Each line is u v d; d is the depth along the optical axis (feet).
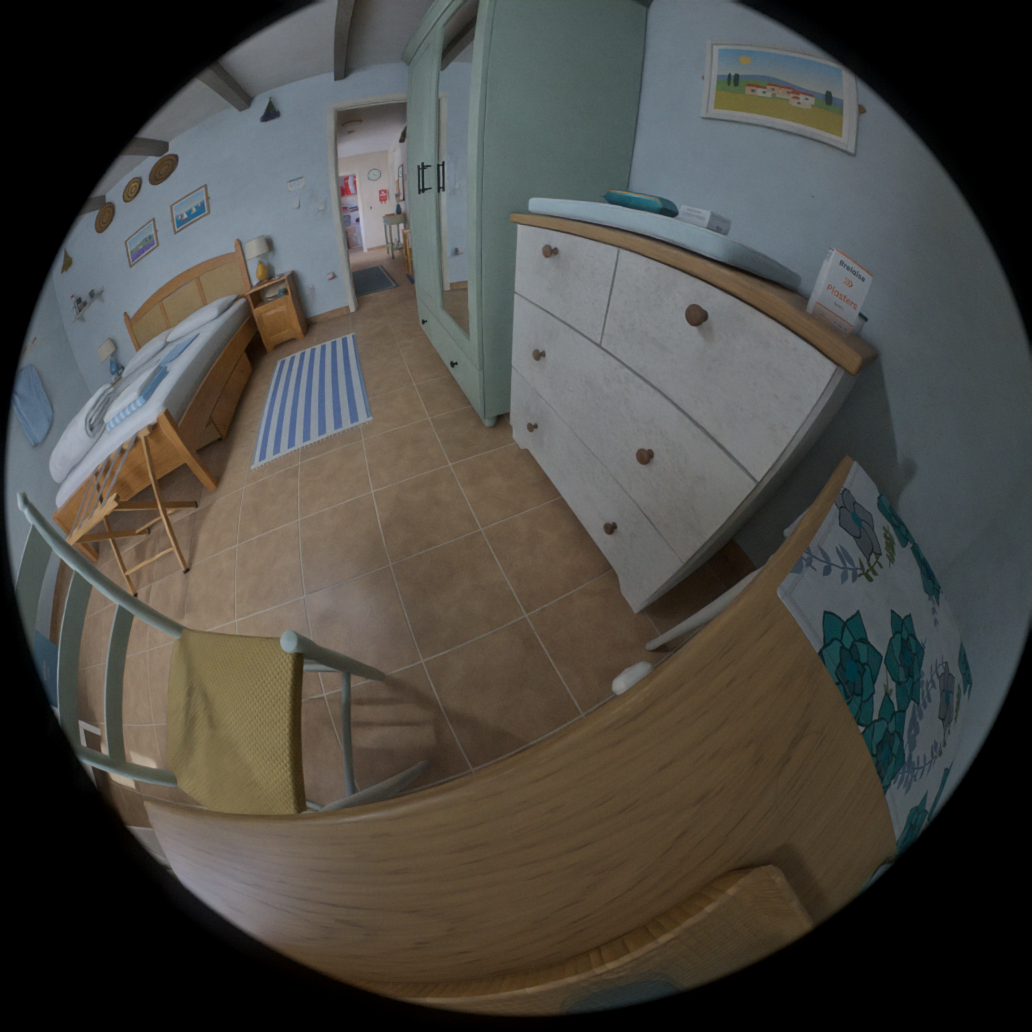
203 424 3.307
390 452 4.114
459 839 0.241
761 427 1.181
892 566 0.519
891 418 1.227
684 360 1.460
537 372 2.985
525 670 2.517
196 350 3.227
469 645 2.631
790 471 1.989
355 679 2.280
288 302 5.853
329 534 3.223
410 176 3.658
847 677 0.350
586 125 1.739
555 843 0.244
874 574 0.508
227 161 2.178
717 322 1.185
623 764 0.326
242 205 3.572
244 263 4.776
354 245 21.140
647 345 1.652
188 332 4.005
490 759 1.977
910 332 0.825
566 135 1.806
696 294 1.215
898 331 0.926
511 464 4.092
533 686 2.426
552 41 0.775
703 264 1.060
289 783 0.740
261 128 2.047
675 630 2.167
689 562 2.000
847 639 0.408
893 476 1.308
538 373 2.974
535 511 3.641
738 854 0.176
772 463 1.180
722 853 0.188
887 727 0.225
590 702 2.340
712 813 0.248
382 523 3.389
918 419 0.984
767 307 0.893
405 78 2.878
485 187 2.053
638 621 2.847
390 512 3.494
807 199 1.043
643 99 1.471
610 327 1.865
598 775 0.316
